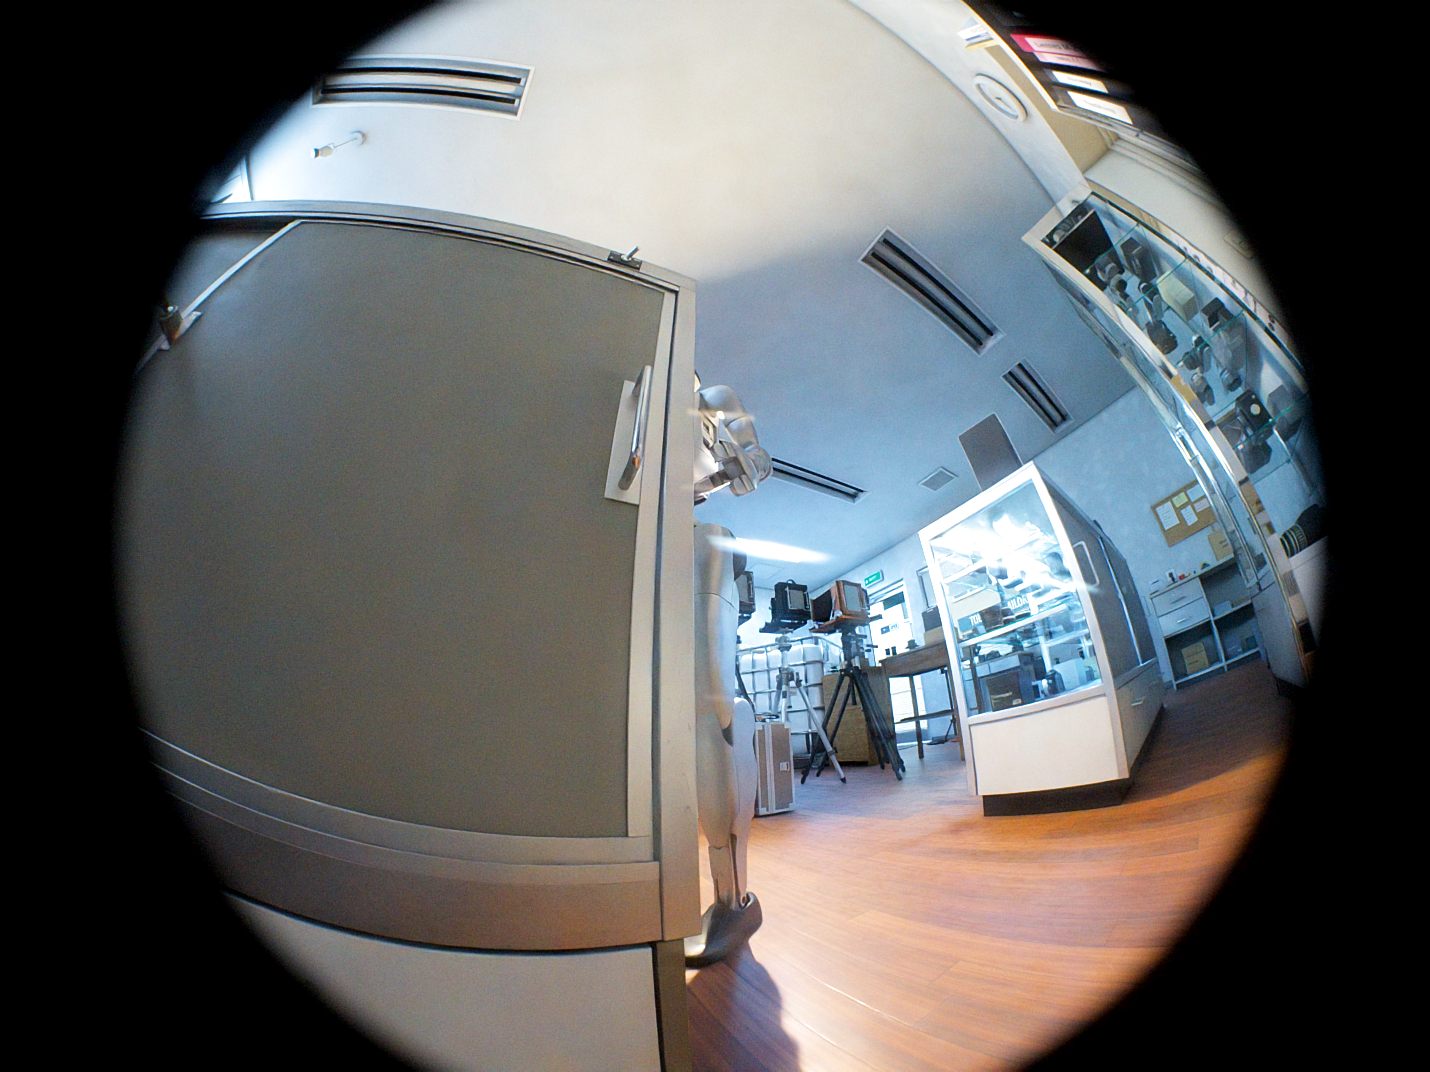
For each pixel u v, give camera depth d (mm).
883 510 4227
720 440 3335
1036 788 674
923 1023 165
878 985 246
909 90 930
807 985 271
